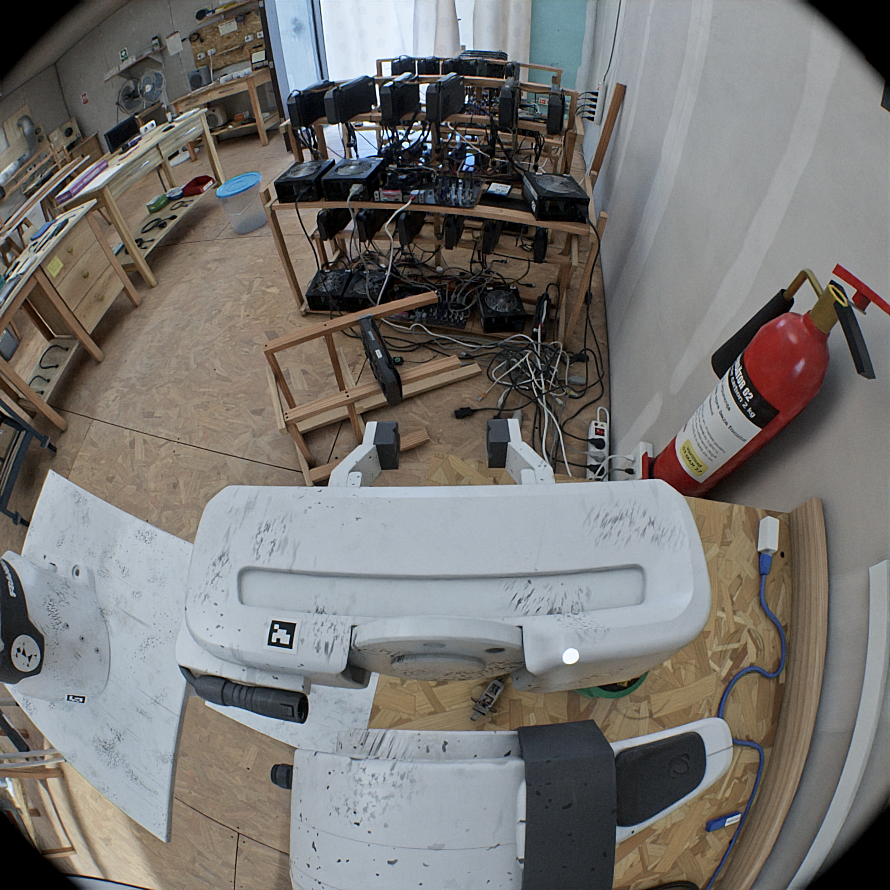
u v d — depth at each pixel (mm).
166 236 2066
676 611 109
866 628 190
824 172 253
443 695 296
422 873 50
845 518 270
